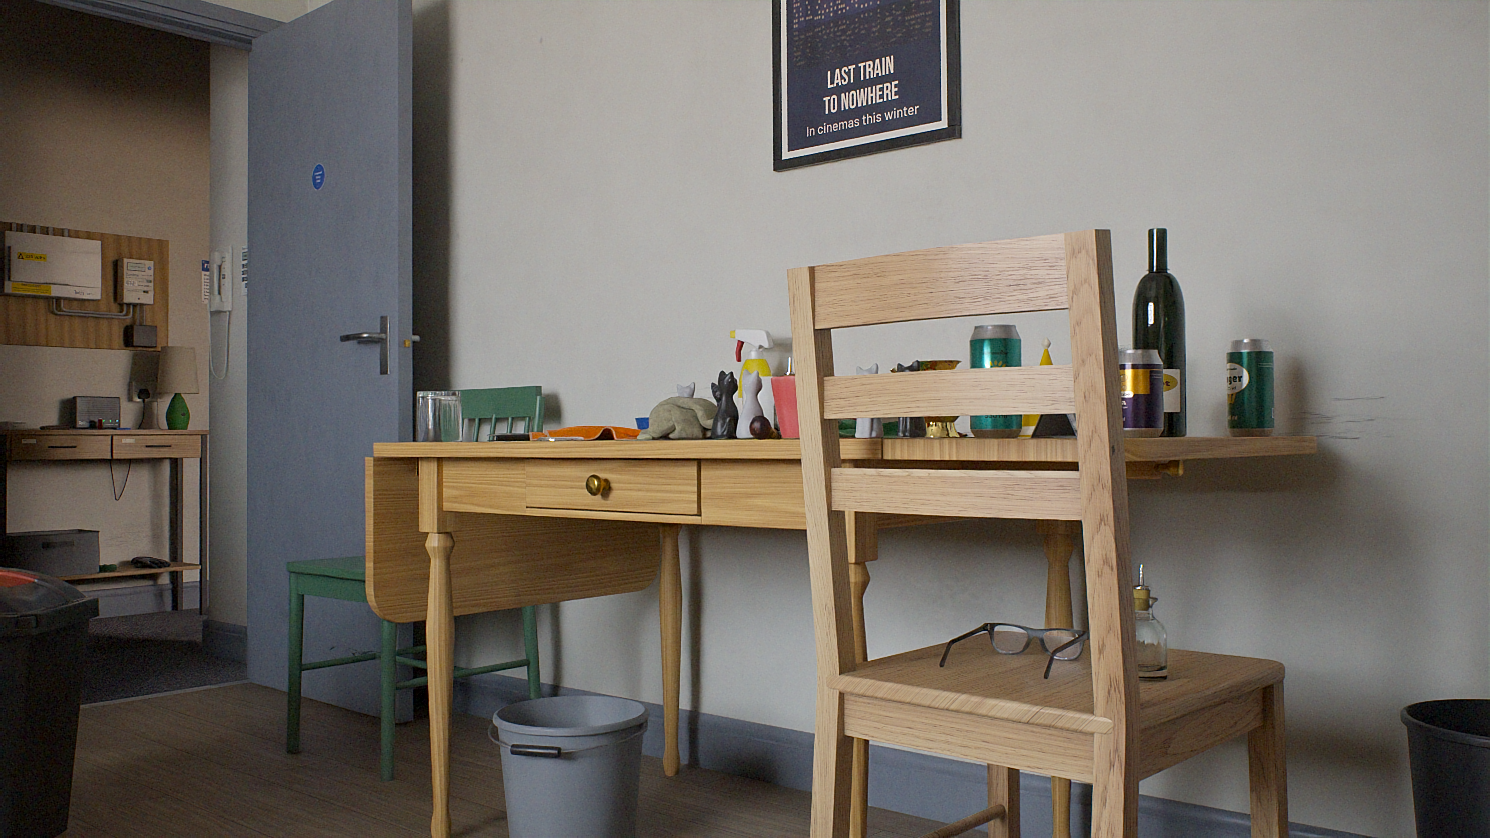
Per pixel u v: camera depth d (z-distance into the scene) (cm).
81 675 239.3
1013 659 160.3
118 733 318.0
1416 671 187.7
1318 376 197.6
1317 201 198.0
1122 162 219.5
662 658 276.0
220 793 263.0
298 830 237.6
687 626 287.2
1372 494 192.1
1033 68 231.1
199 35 378.4
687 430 215.2
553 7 321.2
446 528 229.5
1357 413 193.7
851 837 167.4
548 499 209.0
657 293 295.0
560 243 318.1
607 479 199.6
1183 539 211.5
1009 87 234.4
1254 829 155.8
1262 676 150.3
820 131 262.1
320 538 352.6
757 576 273.6
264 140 378.9
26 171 512.8
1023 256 129.4
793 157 266.2
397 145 327.5
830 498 150.6
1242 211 205.7
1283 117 201.6
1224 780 206.4
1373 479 192.1
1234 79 206.8
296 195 364.6
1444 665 185.3
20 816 220.2
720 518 184.1
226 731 319.7
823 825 150.5
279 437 369.9
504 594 255.9
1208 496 208.8
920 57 246.0
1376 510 191.7
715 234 283.0
